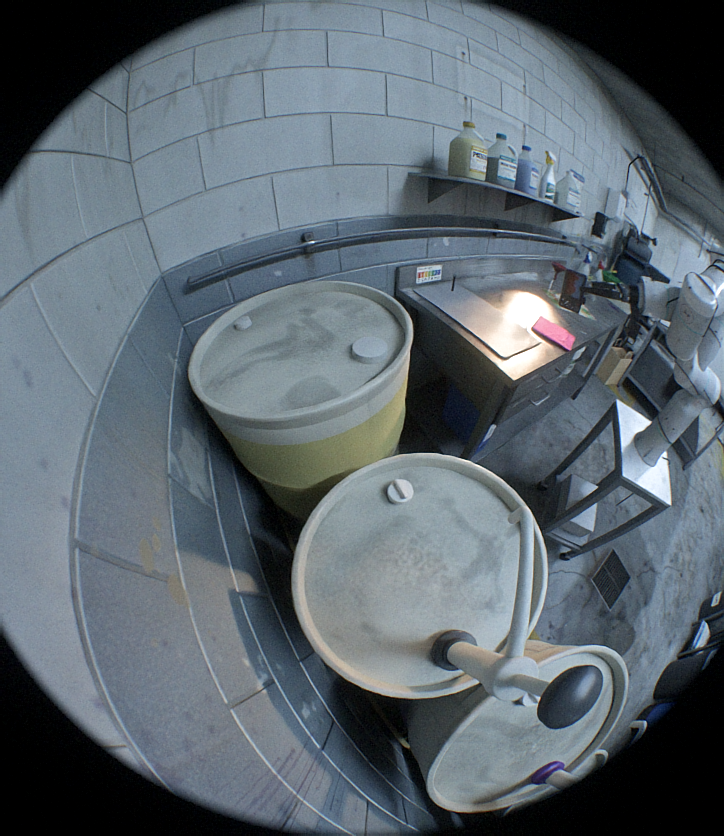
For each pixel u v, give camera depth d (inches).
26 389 3.81
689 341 9.24
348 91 15.19
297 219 27.33
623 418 27.42
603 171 32.45
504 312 37.02
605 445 59.09
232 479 30.99
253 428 19.11
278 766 3.76
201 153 15.30
